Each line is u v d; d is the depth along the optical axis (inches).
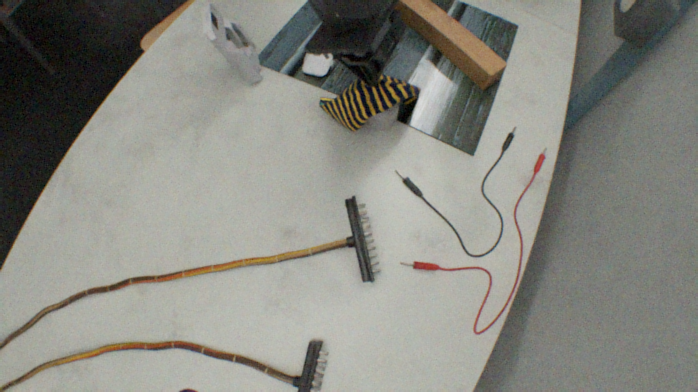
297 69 19.86
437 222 16.35
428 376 13.82
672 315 6.25
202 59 20.88
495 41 20.29
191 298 15.48
